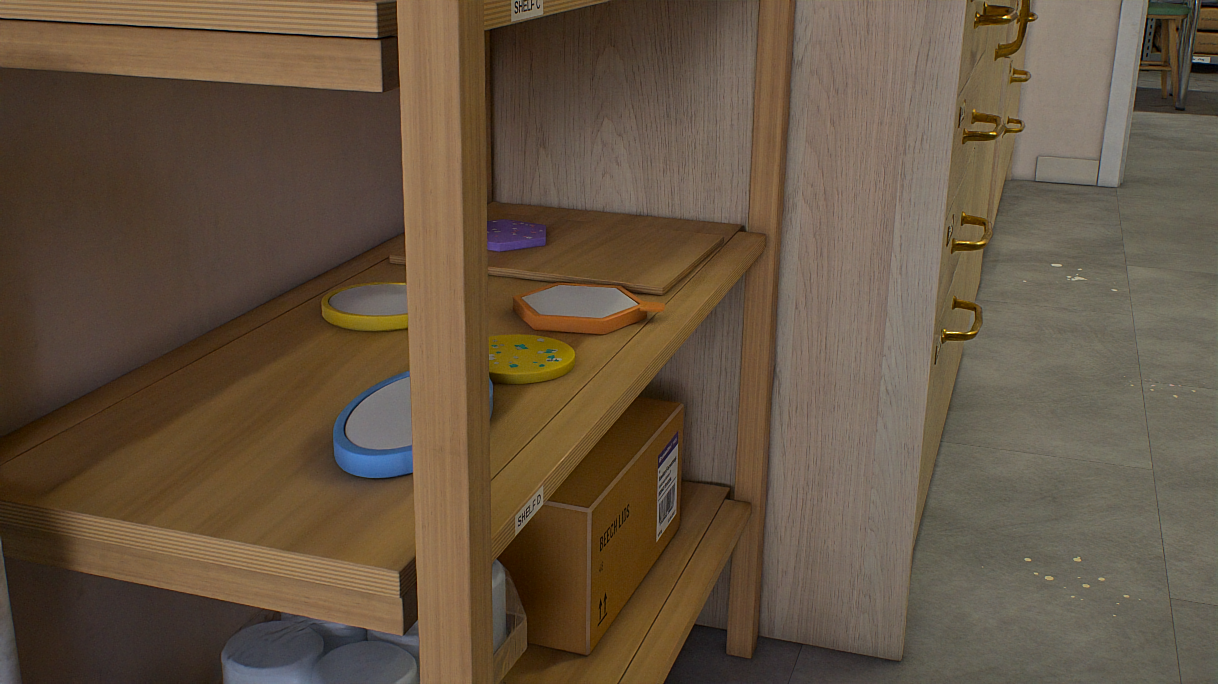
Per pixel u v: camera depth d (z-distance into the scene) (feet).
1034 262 11.721
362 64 2.267
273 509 2.794
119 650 3.665
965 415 8.300
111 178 3.405
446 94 2.213
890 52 4.907
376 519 2.757
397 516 2.771
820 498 5.538
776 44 4.837
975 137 5.491
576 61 5.297
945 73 4.868
